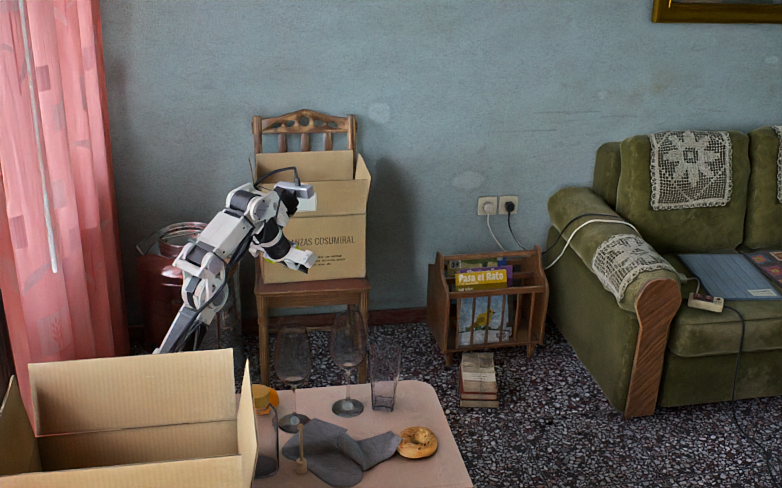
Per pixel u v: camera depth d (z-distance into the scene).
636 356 3.051
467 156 3.622
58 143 2.164
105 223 2.979
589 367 3.368
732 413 3.321
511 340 3.587
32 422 1.952
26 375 1.895
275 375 3.463
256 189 1.945
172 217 3.484
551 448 3.101
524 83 3.546
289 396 2.025
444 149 3.591
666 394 3.190
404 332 3.795
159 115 3.317
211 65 3.282
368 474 1.784
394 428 1.927
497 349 3.693
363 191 3.068
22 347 1.865
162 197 3.444
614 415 3.291
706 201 3.474
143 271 3.204
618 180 3.565
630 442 3.144
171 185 3.432
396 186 3.615
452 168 3.631
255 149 3.352
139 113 3.300
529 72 3.531
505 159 3.660
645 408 3.149
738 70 3.705
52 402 1.484
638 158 3.391
